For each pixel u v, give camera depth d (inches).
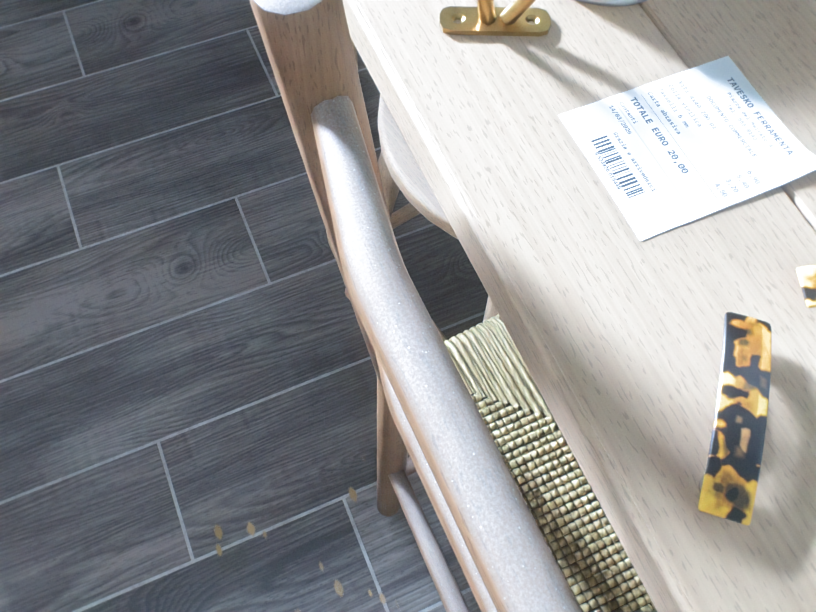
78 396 44.35
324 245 49.19
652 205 14.72
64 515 41.33
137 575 40.04
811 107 15.92
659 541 11.94
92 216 49.86
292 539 40.99
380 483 36.59
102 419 43.76
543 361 13.42
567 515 24.30
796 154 15.27
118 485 42.10
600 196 14.82
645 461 12.50
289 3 11.49
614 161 15.15
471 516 10.04
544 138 15.43
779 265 14.20
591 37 16.69
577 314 13.68
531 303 13.76
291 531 41.18
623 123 15.59
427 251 49.13
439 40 16.57
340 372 45.31
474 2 17.11
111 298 47.22
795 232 14.54
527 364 14.28
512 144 15.35
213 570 40.22
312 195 50.90
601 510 24.37
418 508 33.67
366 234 11.83
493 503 10.00
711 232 14.50
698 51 16.57
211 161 51.99
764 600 11.58
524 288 13.89
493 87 16.01
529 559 9.69
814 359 13.37
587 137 15.41
